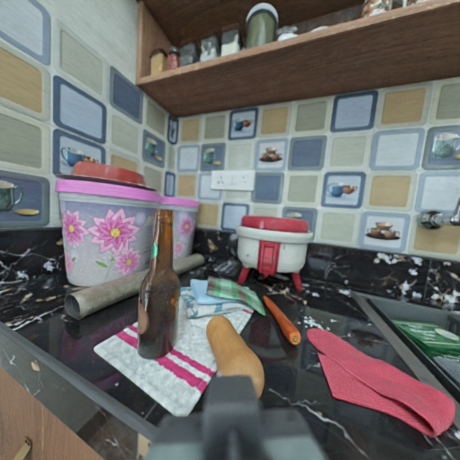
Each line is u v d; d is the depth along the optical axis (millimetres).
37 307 346
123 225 451
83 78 539
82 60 532
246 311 392
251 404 73
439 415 196
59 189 408
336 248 668
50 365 233
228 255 835
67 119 513
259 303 427
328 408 206
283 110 732
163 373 227
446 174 559
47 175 485
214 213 871
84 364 234
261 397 212
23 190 445
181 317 349
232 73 604
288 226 485
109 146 634
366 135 631
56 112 488
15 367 270
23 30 417
